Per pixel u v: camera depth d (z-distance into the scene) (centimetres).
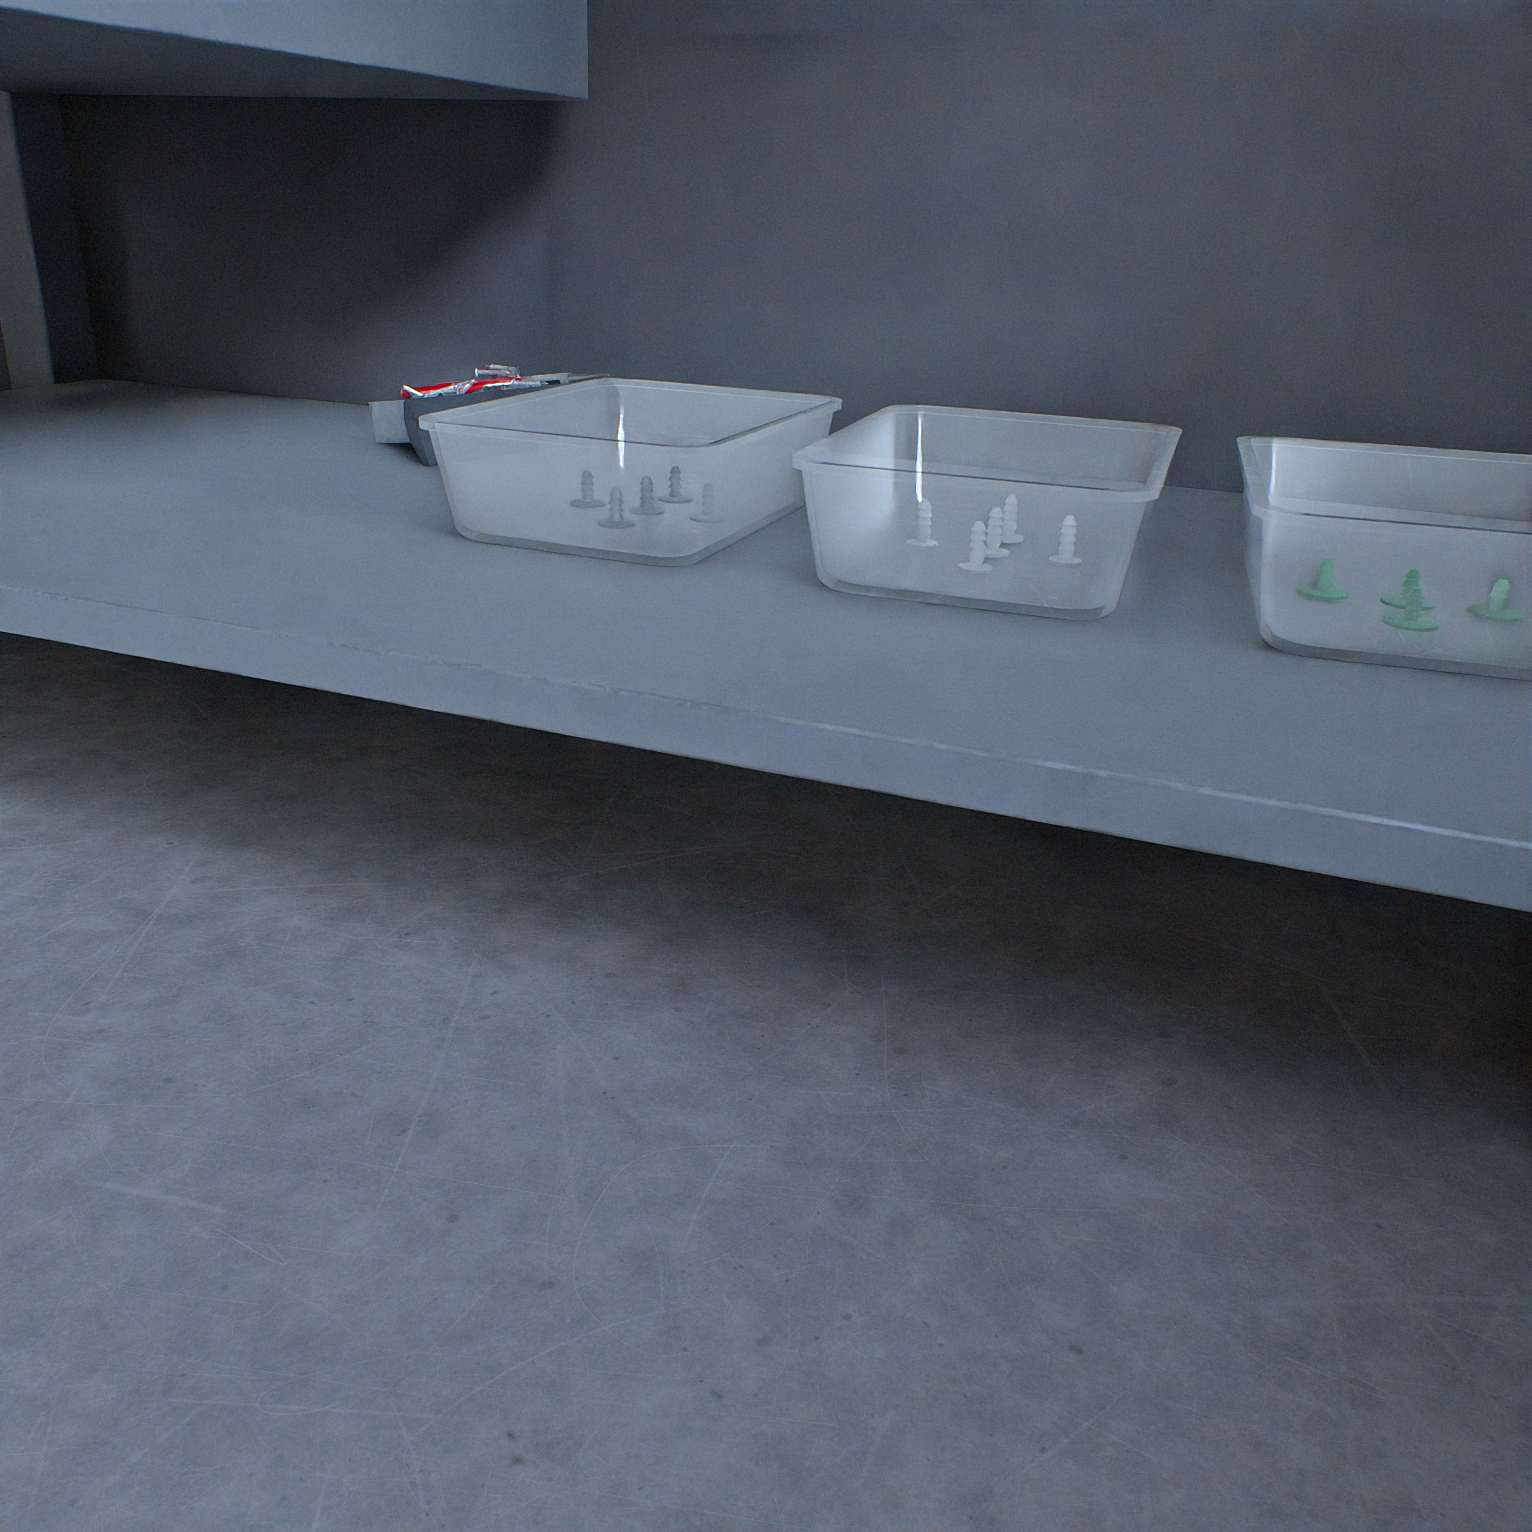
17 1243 46.2
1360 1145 53.6
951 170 91.3
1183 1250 47.8
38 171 110.3
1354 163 82.8
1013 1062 58.0
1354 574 68.7
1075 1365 42.9
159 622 55.9
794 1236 47.8
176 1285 44.7
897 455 99.3
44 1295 44.1
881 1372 42.3
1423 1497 38.9
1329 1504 38.5
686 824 78.8
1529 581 68.6
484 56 80.0
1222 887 73.7
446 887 70.7
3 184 109.8
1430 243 82.8
